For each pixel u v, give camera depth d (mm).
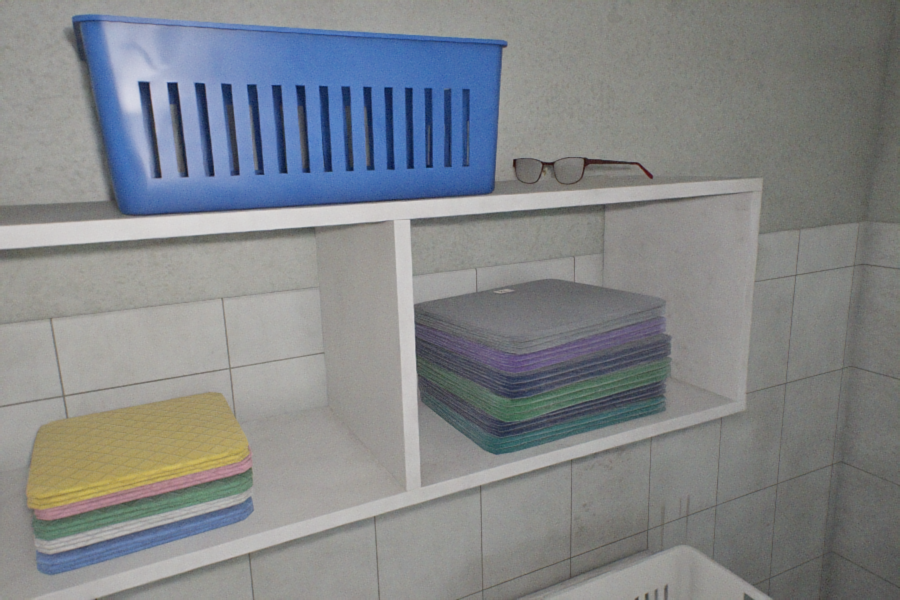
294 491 744
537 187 844
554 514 1256
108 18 529
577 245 1170
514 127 1066
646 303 913
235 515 681
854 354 1593
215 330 904
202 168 591
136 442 687
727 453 1456
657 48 1168
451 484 761
